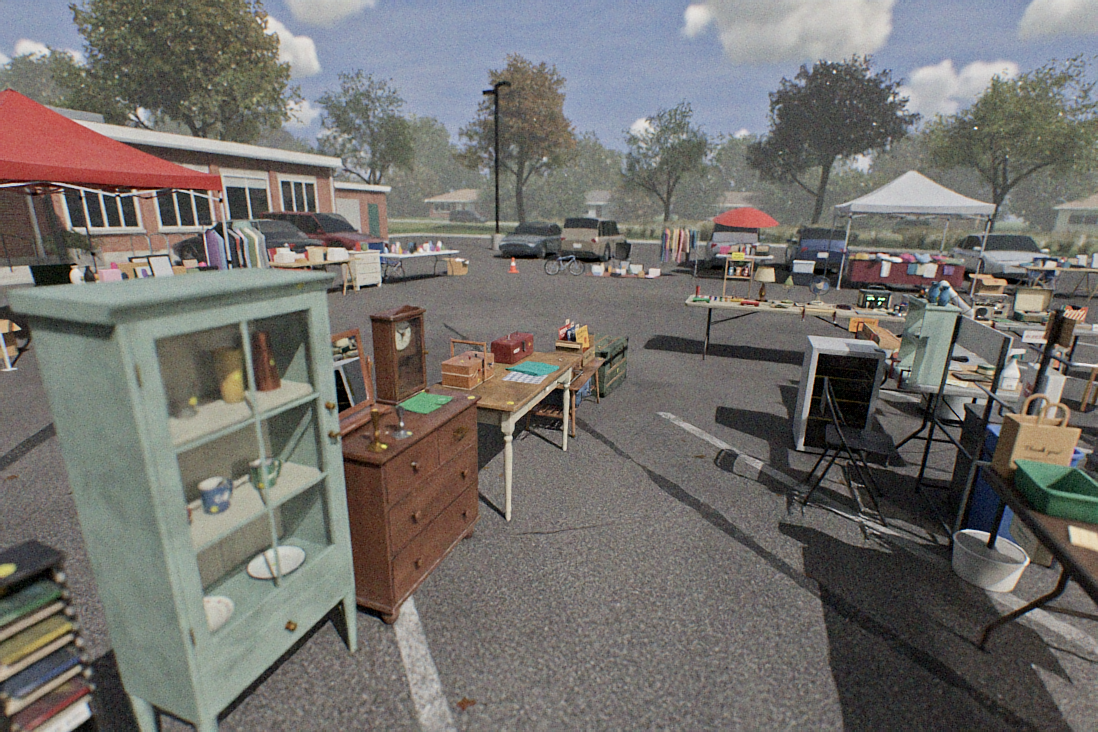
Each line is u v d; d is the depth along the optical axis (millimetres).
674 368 6455
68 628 1255
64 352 1311
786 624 2409
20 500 3273
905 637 2349
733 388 5744
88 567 2683
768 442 4372
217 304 1434
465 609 2456
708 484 3660
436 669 2130
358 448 2147
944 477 3837
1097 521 1901
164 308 1296
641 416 4879
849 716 1968
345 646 2232
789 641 2312
